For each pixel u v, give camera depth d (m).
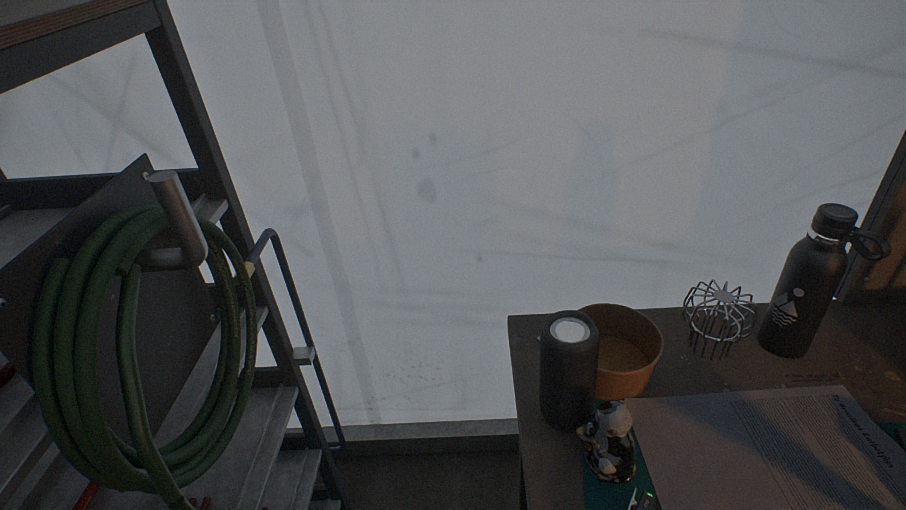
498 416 1.681
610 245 1.283
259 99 1.063
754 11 0.968
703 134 1.117
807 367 0.787
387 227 1.248
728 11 0.968
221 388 0.670
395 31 0.988
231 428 0.648
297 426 1.703
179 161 1.139
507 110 1.077
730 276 1.345
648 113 1.089
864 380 0.761
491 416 1.680
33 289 0.421
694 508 0.619
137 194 0.557
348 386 1.589
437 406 1.649
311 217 1.229
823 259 0.699
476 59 1.018
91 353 0.414
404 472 1.645
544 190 1.190
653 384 0.778
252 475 0.866
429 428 1.661
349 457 1.702
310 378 1.565
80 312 0.417
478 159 1.143
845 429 0.694
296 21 0.972
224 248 0.653
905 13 0.972
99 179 0.751
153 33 0.634
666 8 0.965
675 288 1.369
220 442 0.625
